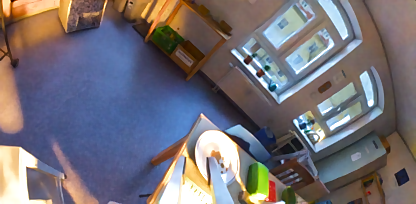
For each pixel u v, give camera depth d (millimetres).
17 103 475
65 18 926
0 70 363
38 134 554
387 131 1467
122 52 1492
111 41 1452
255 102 2117
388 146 1214
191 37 2015
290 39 1752
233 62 2028
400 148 1067
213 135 659
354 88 1677
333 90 1680
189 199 428
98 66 1191
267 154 807
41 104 649
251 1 1494
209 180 116
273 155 2418
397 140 1209
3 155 105
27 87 580
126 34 1684
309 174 807
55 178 428
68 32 1059
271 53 1981
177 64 1925
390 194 814
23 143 432
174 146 814
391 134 1411
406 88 768
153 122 1320
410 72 596
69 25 991
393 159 1124
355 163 1639
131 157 1005
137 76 1474
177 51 1821
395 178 888
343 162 1889
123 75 1355
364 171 1498
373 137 1557
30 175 316
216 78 2257
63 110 781
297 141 2155
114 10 1761
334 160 2102
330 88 1687
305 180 849
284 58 1930
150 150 1148
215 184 99
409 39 433
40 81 692
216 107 2092
